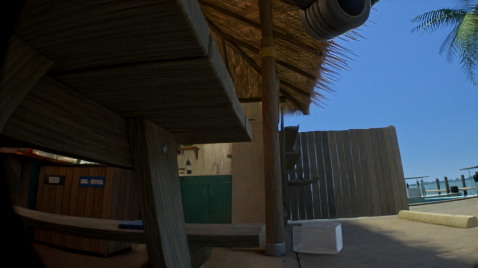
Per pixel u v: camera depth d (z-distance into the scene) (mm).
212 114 427
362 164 4579
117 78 285
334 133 4829
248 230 772
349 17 335
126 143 428
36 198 2019
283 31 3344
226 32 4299
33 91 241
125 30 201
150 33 208
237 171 2612
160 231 458
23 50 194
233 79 5028
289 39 3256
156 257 463
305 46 3198
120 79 288
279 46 3727
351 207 4342
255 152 2664
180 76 288
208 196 3715
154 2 173
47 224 741
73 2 163
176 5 178
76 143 308
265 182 2332
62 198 2008
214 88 323
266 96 2592
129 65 264
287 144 3571
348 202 4375
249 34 3920
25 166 2058
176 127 503
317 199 4445
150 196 447
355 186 4459
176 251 520
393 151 4607
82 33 199
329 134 4831
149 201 448
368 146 4682
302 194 4498
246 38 4085
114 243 1932
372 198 4356
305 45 3203
